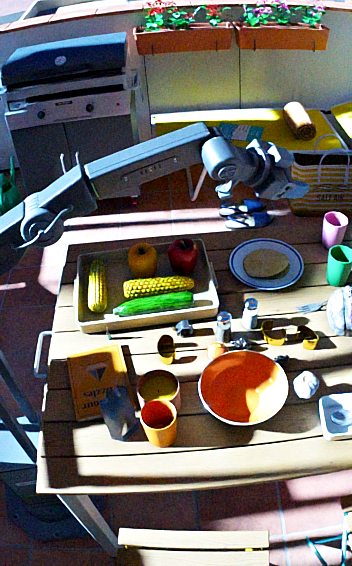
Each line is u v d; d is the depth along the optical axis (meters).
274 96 2.993
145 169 0.772
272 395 1.012
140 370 1.112
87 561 1.428
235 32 2.601
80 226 2.739
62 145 2.458
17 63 2.210
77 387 1.074
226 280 1.302
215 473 0.916
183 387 1.071
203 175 2.677
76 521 1.497
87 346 1.173
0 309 2.312
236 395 1.038
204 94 2.977
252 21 2.402
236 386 1.055
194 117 2.959
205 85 2.929
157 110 3.049
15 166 3.284
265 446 0.949
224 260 1.359
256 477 0.901
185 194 2.891
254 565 1.002
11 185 2.838
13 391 1.208
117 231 2.679
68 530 1.472
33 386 1.974
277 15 2.570
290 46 2.562
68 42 2.396
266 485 1.597
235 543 1.050
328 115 3.094
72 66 2.192
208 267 1.277
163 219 2.727
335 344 1.121
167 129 2.861
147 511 1.561
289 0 2.591
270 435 0.967
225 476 0.909
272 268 1.284
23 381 1.995
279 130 2.796
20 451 1.266
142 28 2.595
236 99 3.008
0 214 2.906
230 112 2.984
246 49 2.746
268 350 1.126
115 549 1.341
